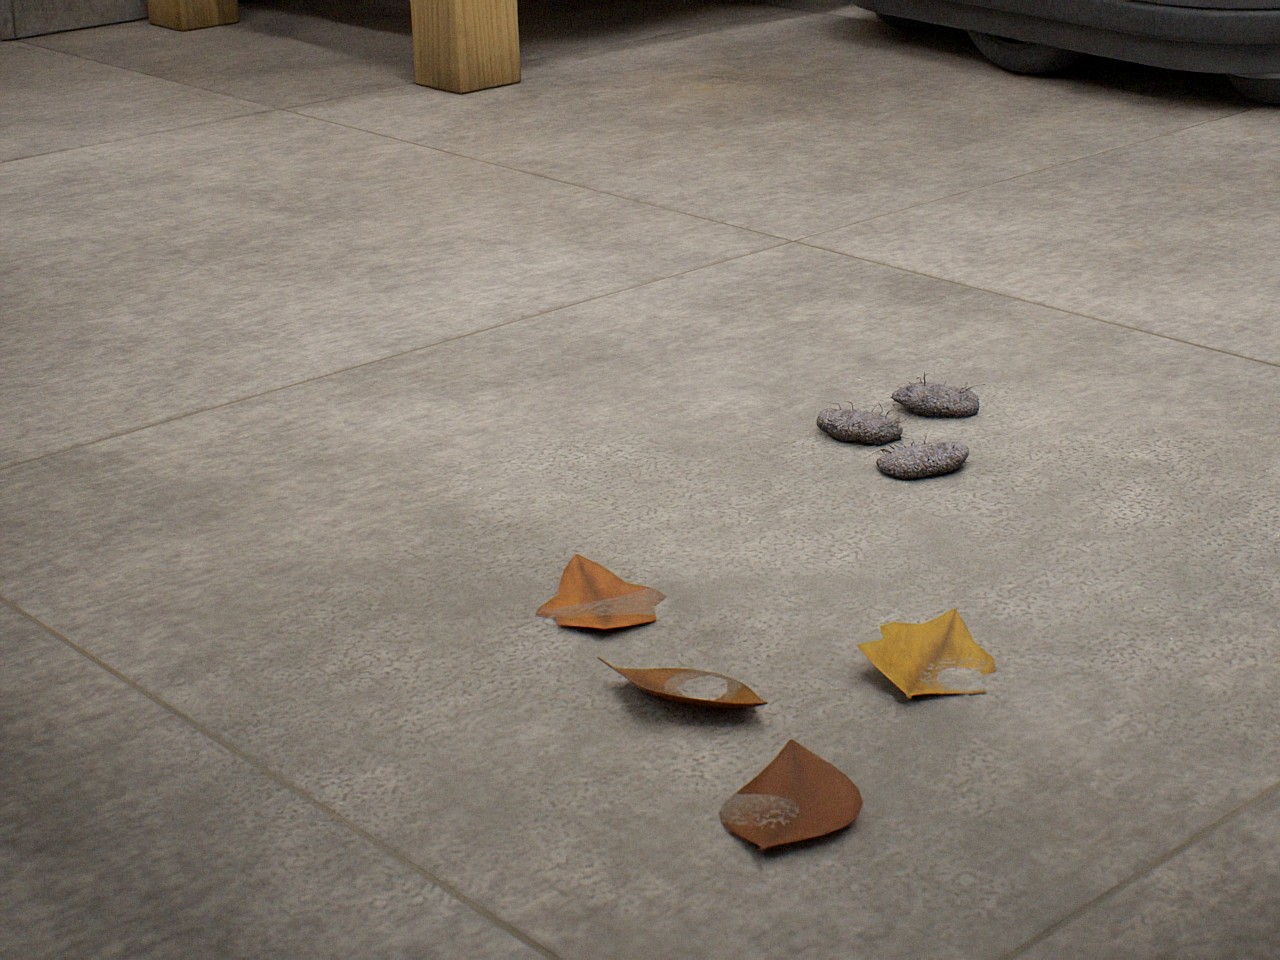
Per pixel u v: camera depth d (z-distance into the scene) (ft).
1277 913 2.315
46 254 4.881
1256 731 2.688
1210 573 3.119
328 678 2.887
